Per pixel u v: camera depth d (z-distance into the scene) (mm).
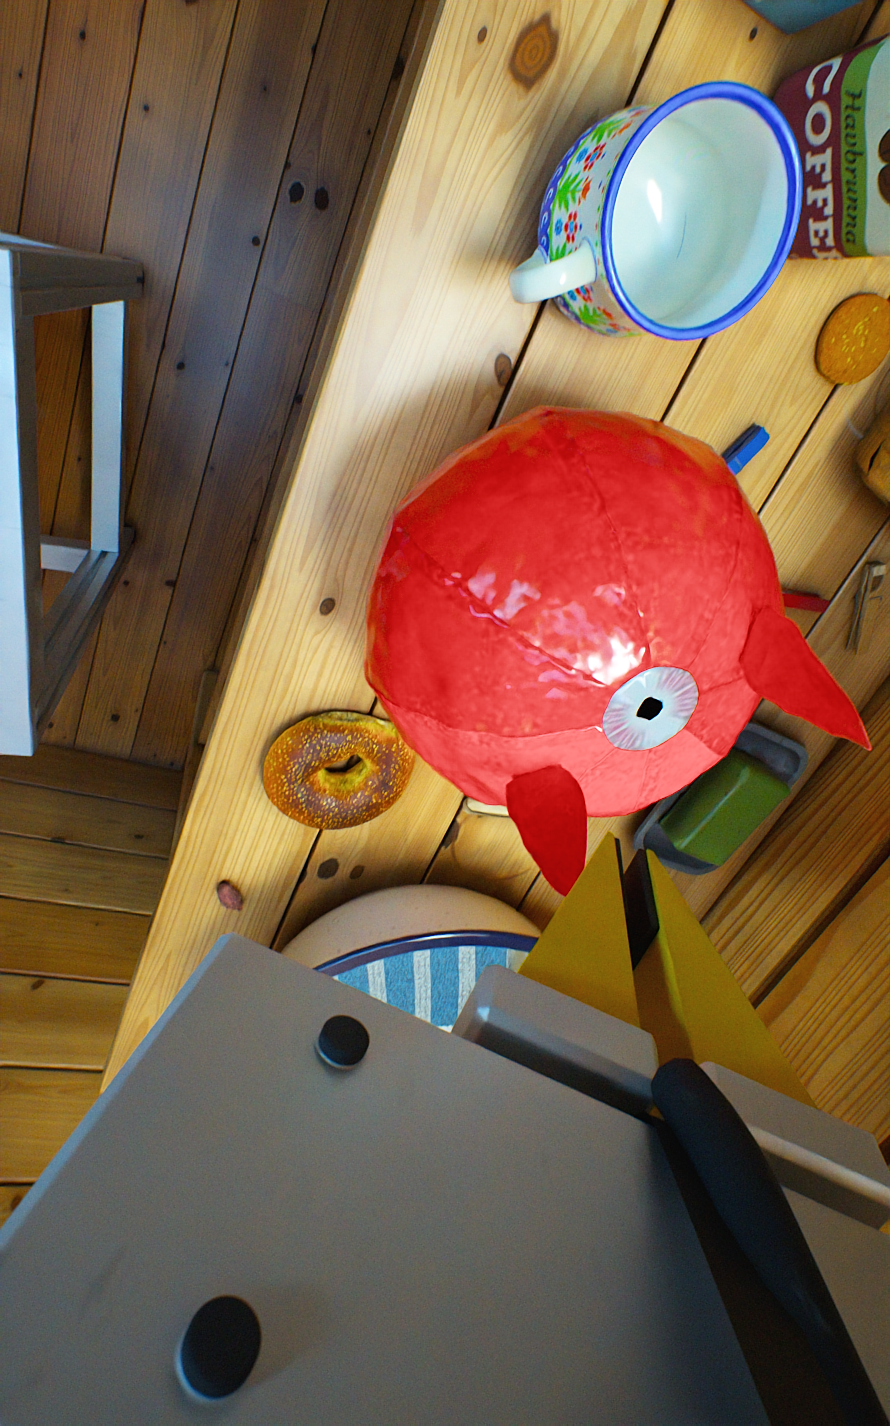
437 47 325
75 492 1051
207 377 1009
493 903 555
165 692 1243
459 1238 71
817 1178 98
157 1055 76
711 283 344
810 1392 59
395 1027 91
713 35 343
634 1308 71
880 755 572
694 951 142
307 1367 57
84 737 1256
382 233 357
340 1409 56
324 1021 88
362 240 762
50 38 806
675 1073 94
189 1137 70
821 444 463
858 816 576
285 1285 62
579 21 330
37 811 1106
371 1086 82
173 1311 57
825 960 571
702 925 696
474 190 355
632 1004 119
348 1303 62
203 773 497
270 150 895
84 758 1251
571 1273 72
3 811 1079
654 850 608
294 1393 56
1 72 812
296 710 486
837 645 552
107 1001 888
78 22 804
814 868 600
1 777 1137
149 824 1177
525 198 361
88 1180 63
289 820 533
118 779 1240
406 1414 57
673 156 350
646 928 150
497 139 347
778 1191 78
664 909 153
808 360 433
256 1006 86
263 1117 74
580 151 317
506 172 354
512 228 367
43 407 988
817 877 596
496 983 105
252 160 897
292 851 549
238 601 1185
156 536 1106
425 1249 69
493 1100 87
